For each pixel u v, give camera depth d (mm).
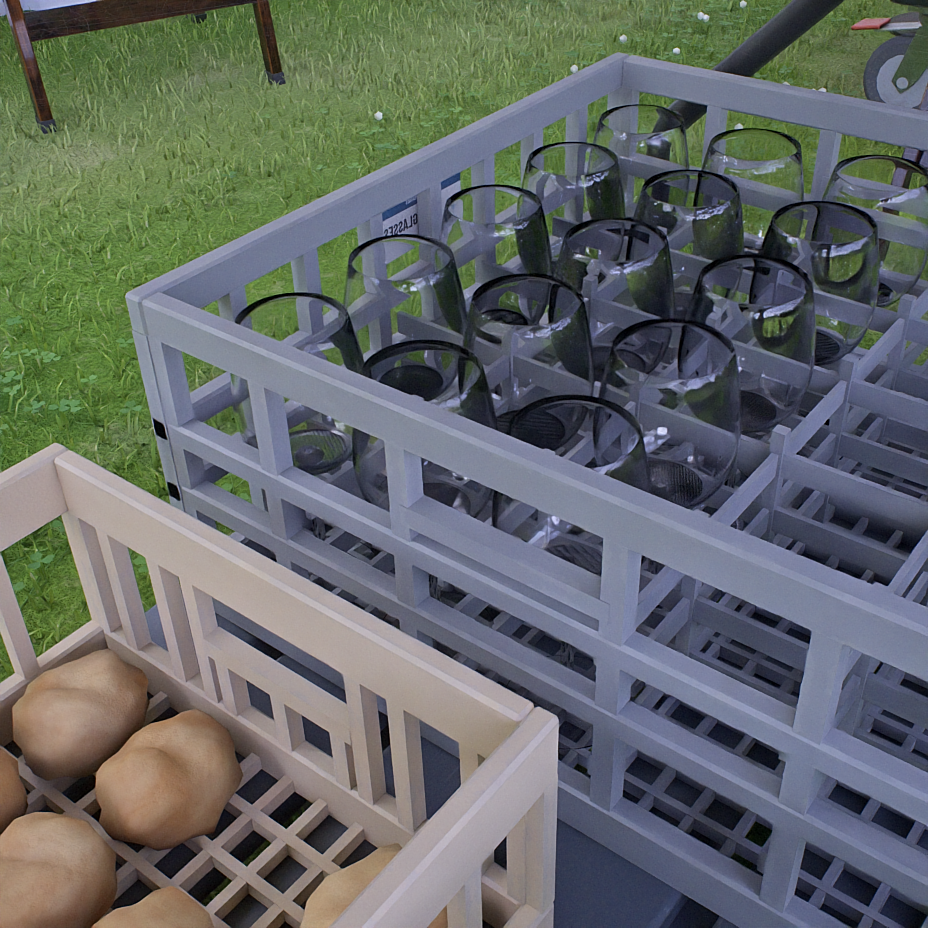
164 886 579
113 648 699
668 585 592
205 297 663
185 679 657
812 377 740
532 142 877
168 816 579
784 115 872
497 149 840
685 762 528
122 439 1110
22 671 660
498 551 539
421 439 533
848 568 765
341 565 635
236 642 612
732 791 517
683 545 463
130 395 1174
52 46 2145
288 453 628
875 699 583
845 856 492
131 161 1679
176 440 674
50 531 987
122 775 585
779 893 533
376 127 1698
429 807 627
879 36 2054
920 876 472
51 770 620
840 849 492
